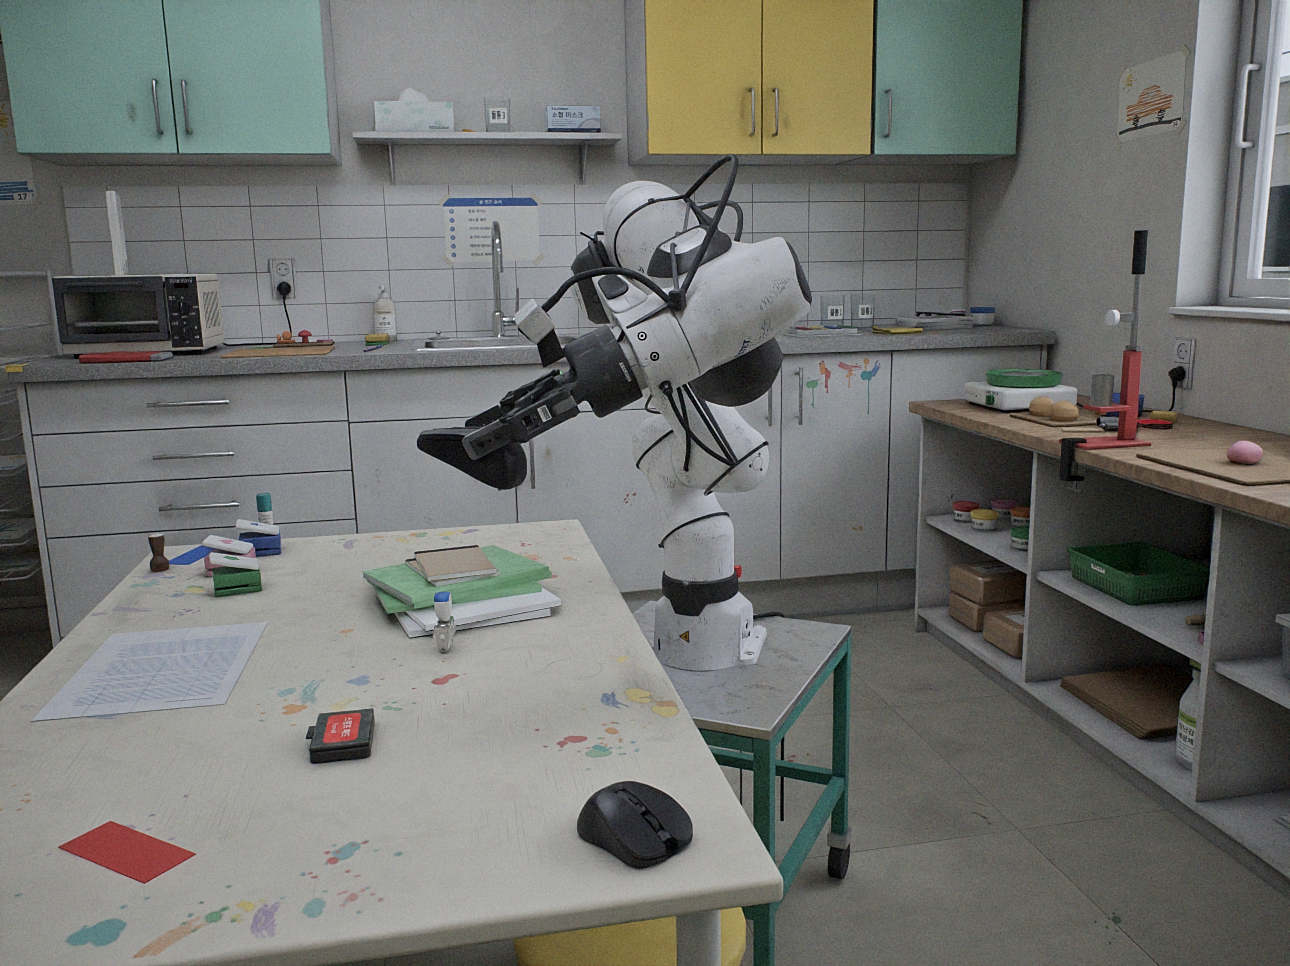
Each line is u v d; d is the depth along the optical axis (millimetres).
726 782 1025
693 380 1072
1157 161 2718
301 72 2859
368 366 2792
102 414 2720
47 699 1258
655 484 1636
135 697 1256
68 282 2767
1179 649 2028
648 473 1647
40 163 3076
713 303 929
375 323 3264
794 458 3128
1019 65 3262
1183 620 2155
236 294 3243
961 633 2911
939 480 3065
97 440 2729
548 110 3200
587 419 2979
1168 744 2225
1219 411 2552
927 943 1714
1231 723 1969
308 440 2836
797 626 1819
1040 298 3282
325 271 3282
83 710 1221
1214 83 2587
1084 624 2566
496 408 1000
